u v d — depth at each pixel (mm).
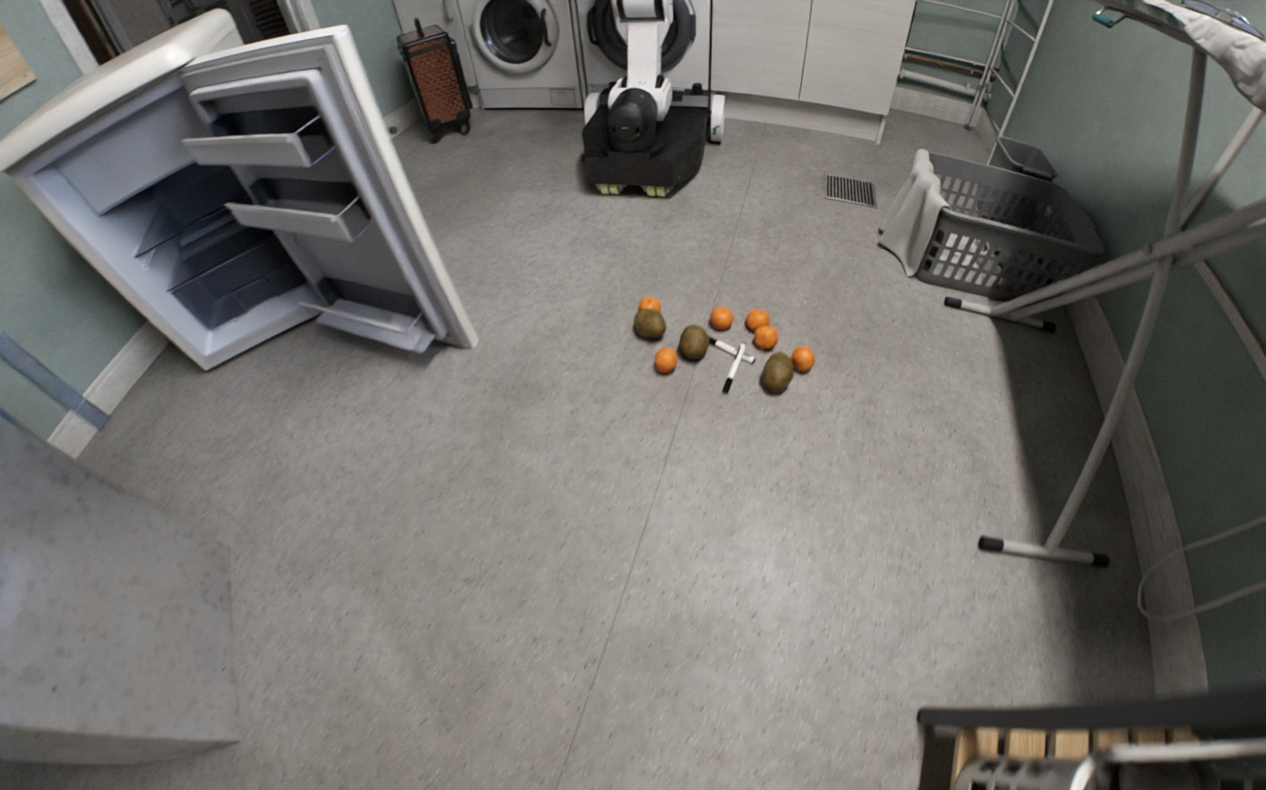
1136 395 855
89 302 982
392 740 625
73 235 681
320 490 936
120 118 614
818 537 848
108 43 1614
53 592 374
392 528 883
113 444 1012
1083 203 1157
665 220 1504
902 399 1034
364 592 795
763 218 1497
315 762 584
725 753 622
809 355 1057
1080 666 620
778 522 873
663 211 1539
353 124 649
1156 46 764
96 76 582
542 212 1572
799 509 887
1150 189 848
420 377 1134
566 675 711
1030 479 878
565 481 948
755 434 999
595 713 671
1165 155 784
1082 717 306
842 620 746
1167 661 553
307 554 839
